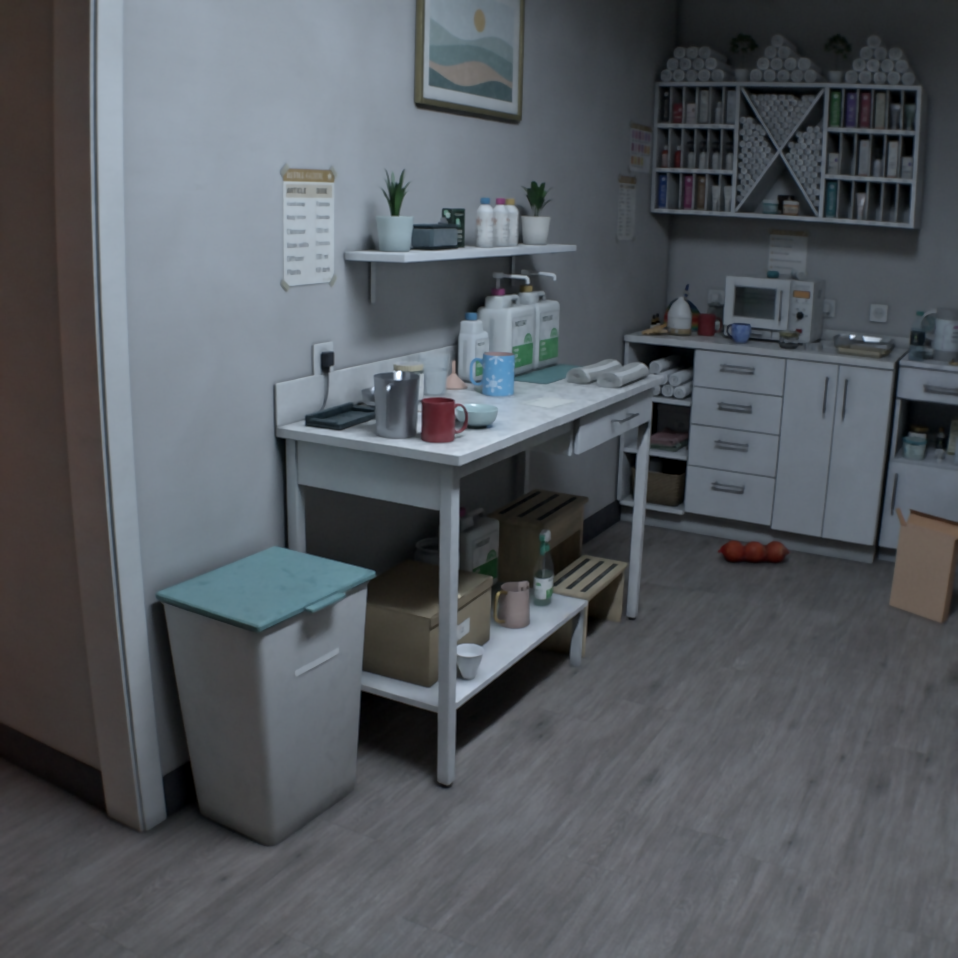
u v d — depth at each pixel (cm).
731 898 217.9
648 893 220.3
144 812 235.5
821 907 213.5
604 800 258.1
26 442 228.5
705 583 413.1
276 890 218.3
